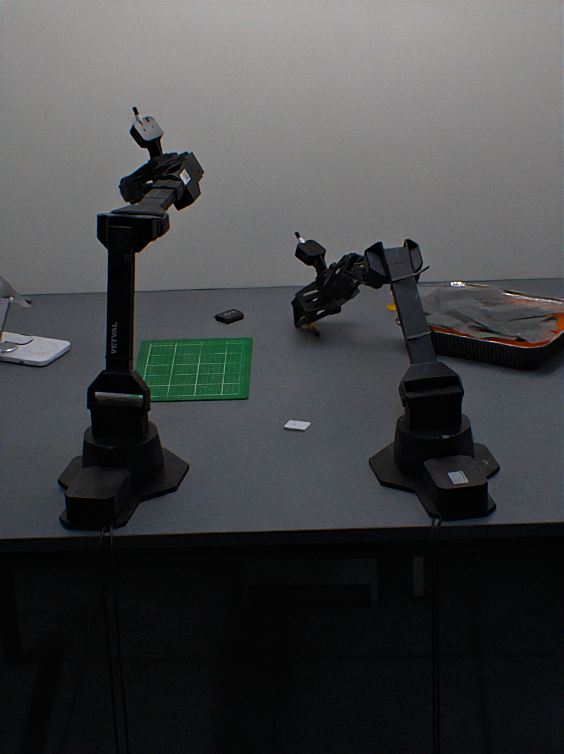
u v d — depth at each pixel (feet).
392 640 14.304
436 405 10.167
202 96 12.569
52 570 15.510
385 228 12.931
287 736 13.165
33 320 12.665
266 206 12.870
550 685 13.651
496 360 11.646
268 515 9.903
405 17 12.357
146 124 11.293
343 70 12.497
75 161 12.748
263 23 12.374
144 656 14.214
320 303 12.076
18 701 13.699
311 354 11.939
